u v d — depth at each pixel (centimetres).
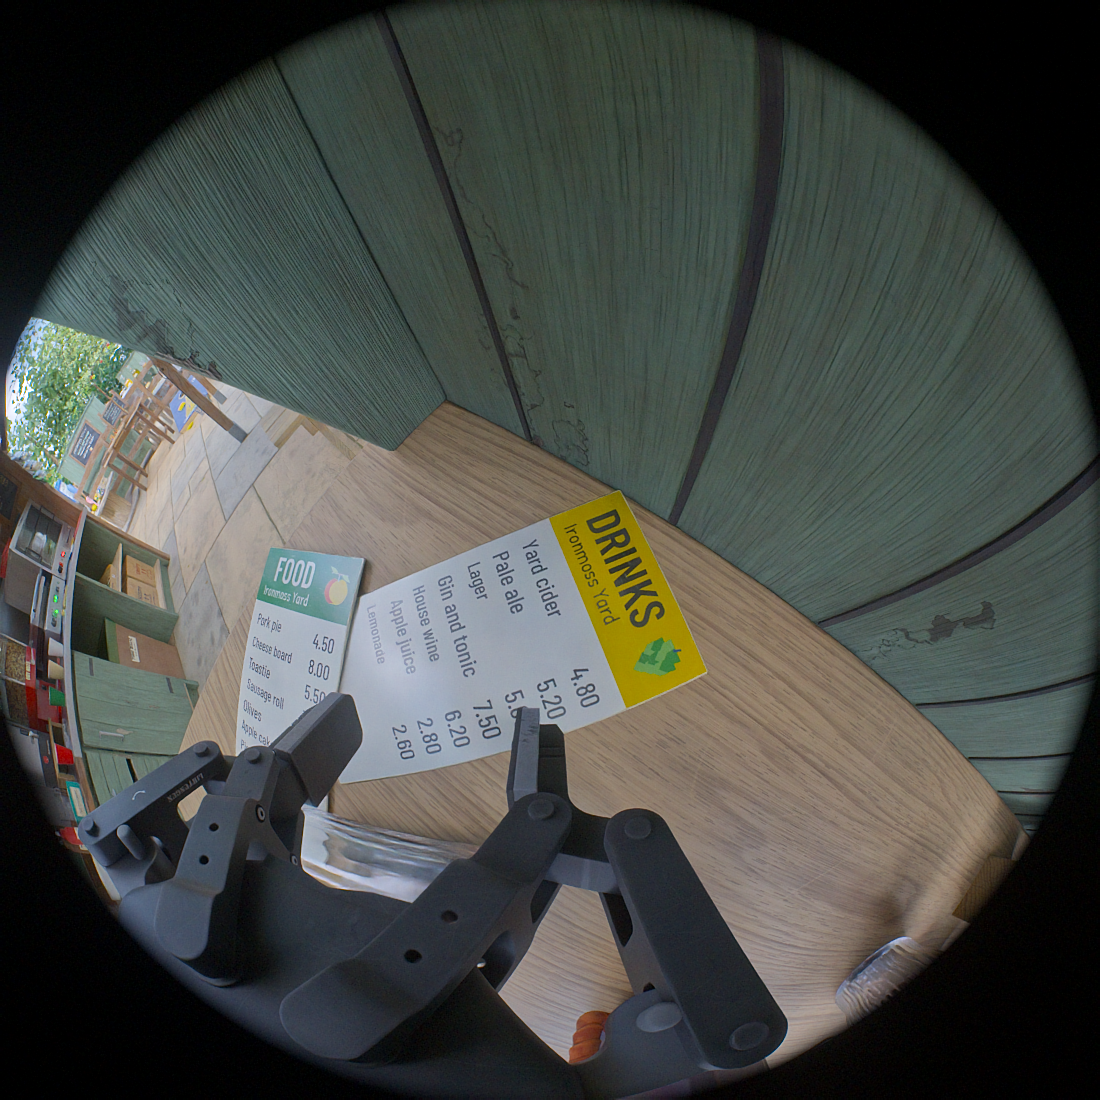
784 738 12.2
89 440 146.3
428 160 5.8
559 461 19.2
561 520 17.6
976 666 5.7
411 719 15.1
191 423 230.7
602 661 14.9
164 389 235.0
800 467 8.6
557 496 18.4
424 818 13.4
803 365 6.0
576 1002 7.4
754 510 11.8
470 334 14.3
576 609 15.9
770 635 14.1
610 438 14.7
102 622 81.9
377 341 15.6
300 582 18.7
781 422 7.9
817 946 5.7
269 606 18.6
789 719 12.5
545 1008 7.3
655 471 14.5
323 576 18.5
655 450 13.3
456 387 20.4
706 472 12.1
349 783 14.4
